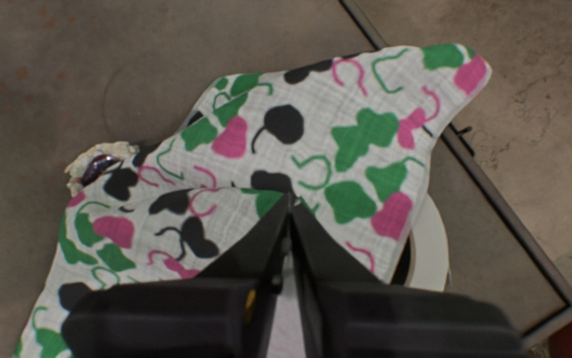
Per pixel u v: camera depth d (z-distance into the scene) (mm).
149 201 171
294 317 148
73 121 231
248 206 140
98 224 172
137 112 229
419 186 163
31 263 221
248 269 75
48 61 238
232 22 233
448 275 162
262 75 199
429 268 160
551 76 1061
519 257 202
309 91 166
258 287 71
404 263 168
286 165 162
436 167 212
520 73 1068
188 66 231
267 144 166
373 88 167
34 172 229
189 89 229
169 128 226
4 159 231
